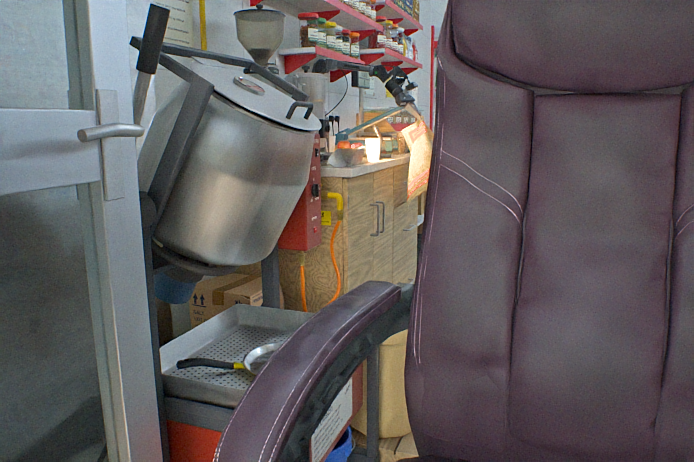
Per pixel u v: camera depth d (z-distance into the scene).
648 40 0.655
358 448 1.616
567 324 0.719
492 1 0.711
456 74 0.769
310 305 1.962
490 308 0.753
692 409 0.663
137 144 1.635
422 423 0.831
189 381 1.128
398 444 1.654
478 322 0.756
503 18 0.710
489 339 0.753
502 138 0.774
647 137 0.705
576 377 0.703
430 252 0.792
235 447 0.496
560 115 0.750
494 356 0.753
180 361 1.264
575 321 0.716
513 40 0.715
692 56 0.649
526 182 0.775
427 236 0.805
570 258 0.746
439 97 0.798
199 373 1.295
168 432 1.188
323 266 1.914
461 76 0.766
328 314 0.656
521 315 0.754
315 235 1.621
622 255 0.722
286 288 1.984
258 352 1.398
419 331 0.793
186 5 1.816
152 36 0.880
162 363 1.299
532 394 0.731
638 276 0.709
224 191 1.098
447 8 0.771
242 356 1.393
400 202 2.501
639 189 0.714
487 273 0.756
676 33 0.642
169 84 1.769
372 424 1.549
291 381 0.541
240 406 0.527
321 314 0.662
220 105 1.070
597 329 0.703
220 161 1.074
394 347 1.597
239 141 1.077
